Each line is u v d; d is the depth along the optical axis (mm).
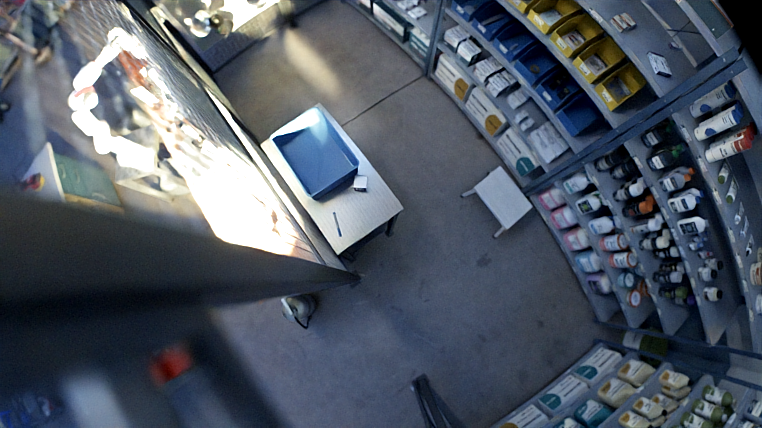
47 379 90
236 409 213
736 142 414
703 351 1235
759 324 522
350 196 1527
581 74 980
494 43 1348
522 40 1337
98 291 131
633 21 599
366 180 1455
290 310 1966
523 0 1004
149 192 2291
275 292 470
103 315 138
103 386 163
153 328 170
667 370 1189
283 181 2171
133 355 144
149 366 211
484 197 1982
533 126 1678
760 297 507
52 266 109
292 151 1569
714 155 544
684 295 1024
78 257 128
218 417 187
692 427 789
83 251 133
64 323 112
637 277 1557
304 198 1565
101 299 135
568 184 1597
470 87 1912
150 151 1876
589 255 1797
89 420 166
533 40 1324
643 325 1910
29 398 88
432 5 1761
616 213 1283
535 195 2032
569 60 987
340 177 1404
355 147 1519
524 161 1893
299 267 630
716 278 849
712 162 586
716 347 820
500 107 1713
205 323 227
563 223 1877
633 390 1346
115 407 162
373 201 1509
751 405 494
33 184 1753
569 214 1784
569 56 974
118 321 146
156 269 188
